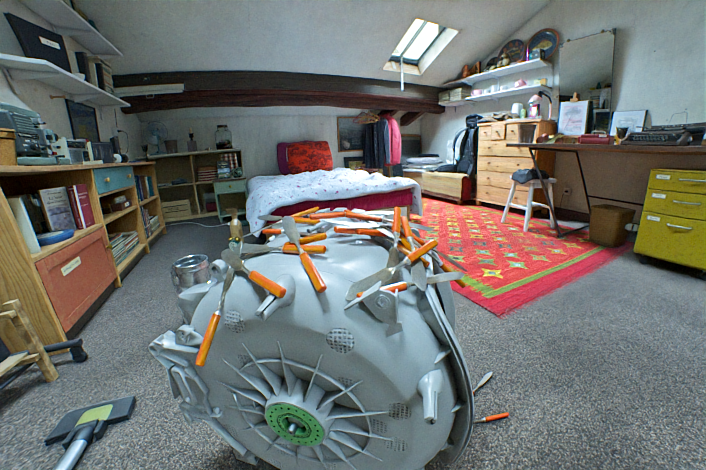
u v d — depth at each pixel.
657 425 0.526
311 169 3.502
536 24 2.458
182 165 3.178
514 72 2.822
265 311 0.283
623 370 0.696
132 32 1.738
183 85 2.316
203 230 2.520
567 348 0.830
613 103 2.003
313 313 0.321
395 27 2.450
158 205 2.353
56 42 1.161
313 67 2.807
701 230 1.121
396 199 2.441
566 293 1.179
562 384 0.689
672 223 1.225
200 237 2.288
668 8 1.578
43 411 0.595
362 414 0.348
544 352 0.827
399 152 3.748
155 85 2.207
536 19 2.442
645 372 0.674
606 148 1.460
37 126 0.917
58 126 1.326
